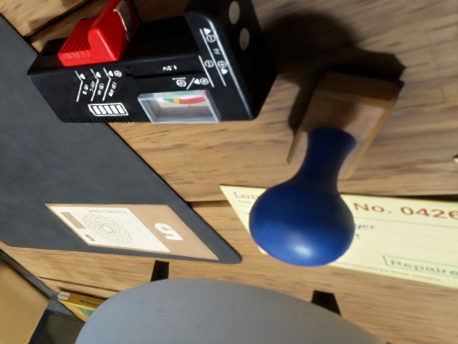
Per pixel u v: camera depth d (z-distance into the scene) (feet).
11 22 0.941
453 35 0.607
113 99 0.834
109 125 1.053
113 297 0.429
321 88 0.673
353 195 0.875
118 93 0.815
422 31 0.616
